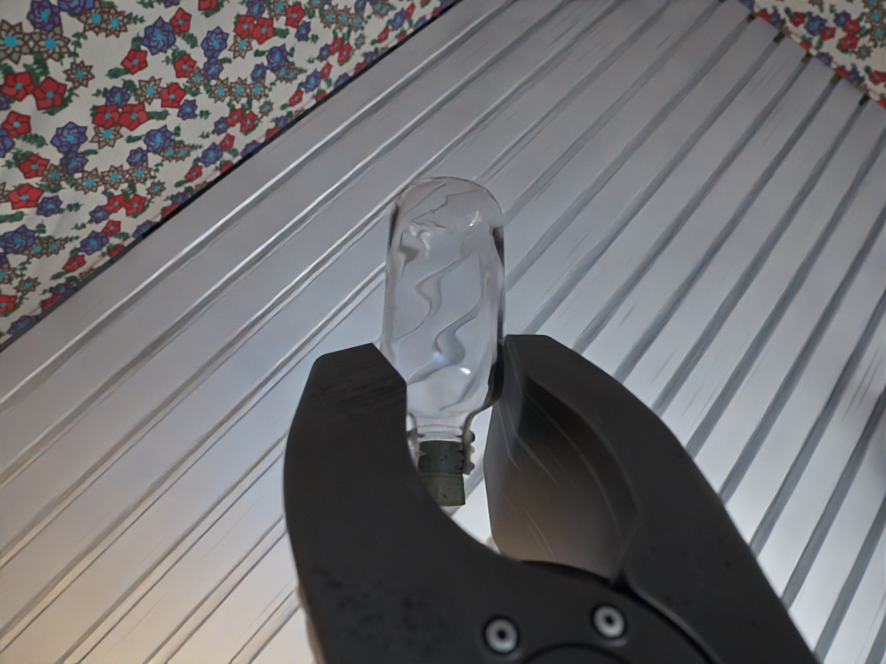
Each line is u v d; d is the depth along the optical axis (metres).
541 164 0.447
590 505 0.108
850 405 0.413
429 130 0.443
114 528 0.325
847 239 0.468
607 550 0.100
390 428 0.102
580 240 0.428
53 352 0.344
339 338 0.374
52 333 0.348
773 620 0.073
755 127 0.513
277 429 0.348
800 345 0.424
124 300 0.363
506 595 0.074
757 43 0.537
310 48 0.385
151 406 0.342
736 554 0.081
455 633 0.069
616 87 0.488
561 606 0.073
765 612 0.074
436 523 0.083
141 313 0.361
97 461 0.328
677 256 0.436
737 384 0.408
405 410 0.107
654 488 0.091
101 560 0.310
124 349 0.351
